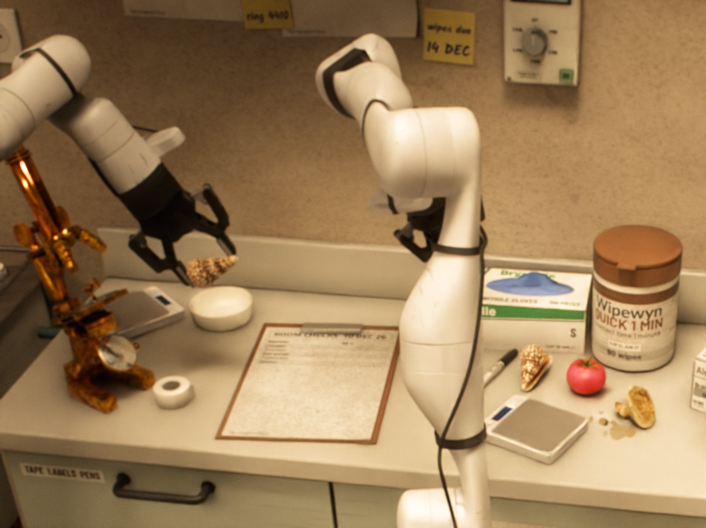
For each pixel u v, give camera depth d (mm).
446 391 1402
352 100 1486
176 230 1727
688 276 2027
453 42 1868
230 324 2011
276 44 1902
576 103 1904
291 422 1818
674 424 1848
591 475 1745
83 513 1879
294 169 2019
